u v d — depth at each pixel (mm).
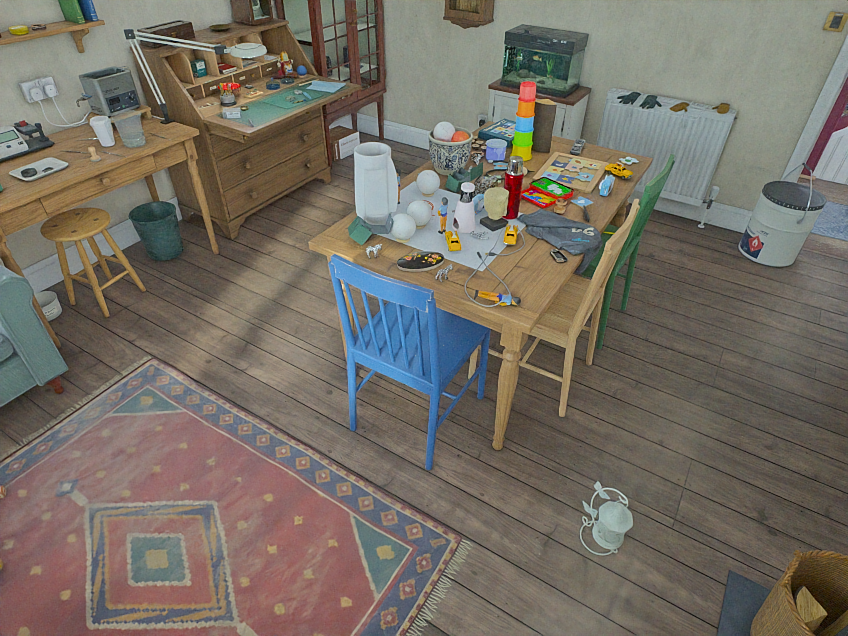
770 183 3260
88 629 1681
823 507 2049
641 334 2794
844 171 4127
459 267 1920
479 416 2362
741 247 3404
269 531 1935
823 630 1669
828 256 3388
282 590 1779
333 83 3461
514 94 3579
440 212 2218
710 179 3424
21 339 2139
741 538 1949
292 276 3139
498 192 2063
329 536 1925
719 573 1851
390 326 2119
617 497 2069
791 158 3225
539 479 2124
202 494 2045
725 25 3066
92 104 2772
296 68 3633
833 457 2225
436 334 1702
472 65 3983
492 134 2763
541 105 2565
